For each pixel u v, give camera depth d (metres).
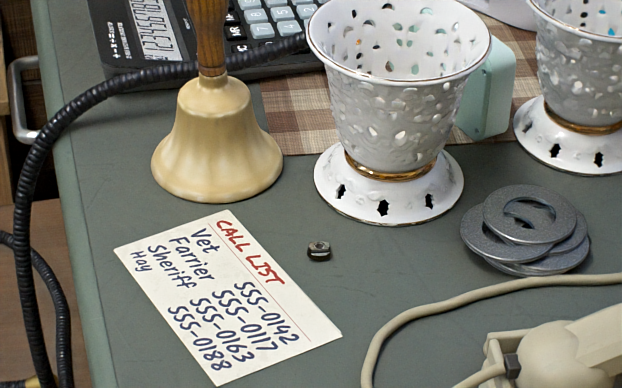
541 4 0.816
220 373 0.680
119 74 0.876
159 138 0.852
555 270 0.738
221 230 0.776
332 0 0.778
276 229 0.778
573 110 0.814
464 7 0.776
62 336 1.101
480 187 0.815
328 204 0.796
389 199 0.782
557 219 0.762
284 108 0.880
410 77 0.810
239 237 0.771
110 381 0.678
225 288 0.734
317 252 0.754
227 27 0.930
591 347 0.604
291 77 0.911
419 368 0.686
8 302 1.151
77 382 1.074
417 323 0.715
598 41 0.765
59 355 1.083
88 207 0.792
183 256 0.756
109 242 0.766
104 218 0.784
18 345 1.107
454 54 0.779
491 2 0.975
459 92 0.754
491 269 0.752
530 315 0.721
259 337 0.703
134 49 0.891
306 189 0.810
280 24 0.937
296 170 0.826
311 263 0.754
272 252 0.761
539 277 0.738
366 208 0.786
